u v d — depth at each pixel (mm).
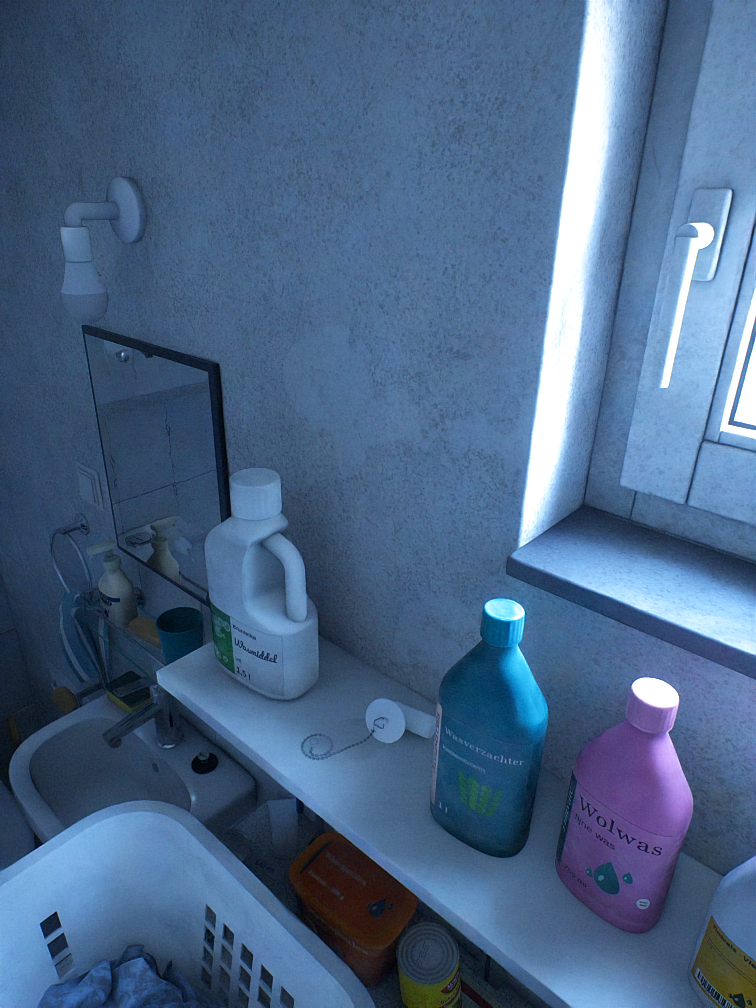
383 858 648
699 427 631
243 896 755
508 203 571
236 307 853
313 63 659
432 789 669
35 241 1158
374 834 666
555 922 590
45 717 2082
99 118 923
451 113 580
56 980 815
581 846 583
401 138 620
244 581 780
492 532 692
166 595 1244
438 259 634
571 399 663
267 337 832
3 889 750
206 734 1319
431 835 666
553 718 715
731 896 491
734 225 562
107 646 1466
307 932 708
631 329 664
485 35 540
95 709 1374
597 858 572
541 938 578
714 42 532
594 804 558
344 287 722
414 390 702
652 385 599
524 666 581
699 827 637
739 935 485
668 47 571
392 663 867
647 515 713
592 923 590
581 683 676
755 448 610
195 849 809
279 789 1153
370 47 612
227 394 924
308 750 761
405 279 666
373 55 612
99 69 889
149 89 834
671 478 663
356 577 862
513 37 526
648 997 538
